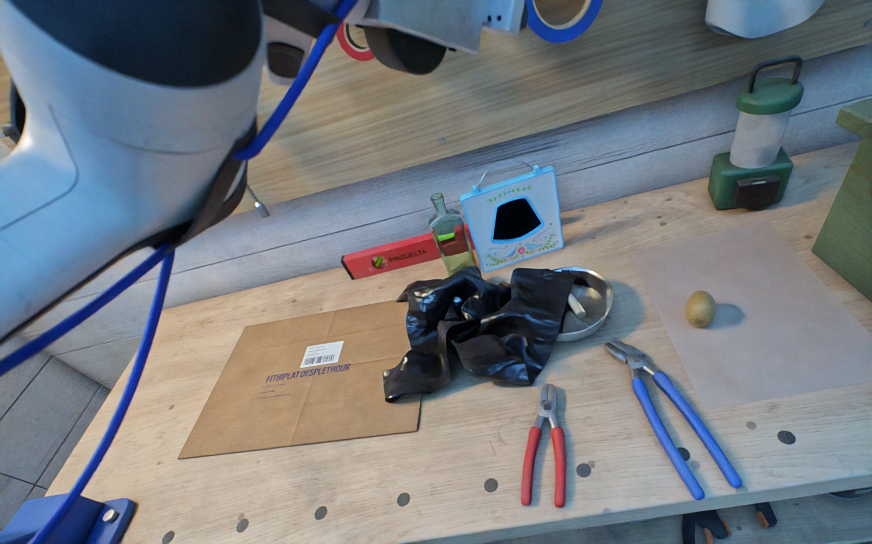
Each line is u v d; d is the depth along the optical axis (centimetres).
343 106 66.7
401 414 62.4
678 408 52.5
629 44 63.0
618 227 79.1
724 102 72.5
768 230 69.5
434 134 71.0
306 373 72.8
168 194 22.5
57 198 21.2
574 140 75.7
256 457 64.2
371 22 26.5
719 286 64.4
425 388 62.4
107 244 22.5
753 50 64.8
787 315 58.3
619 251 74.8
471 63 63.4
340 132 69.7
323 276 91.9
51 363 108.2
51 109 17.4
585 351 62.5
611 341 62.5
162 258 26.5
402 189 80.5
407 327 70.7
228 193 26.1
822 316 57.0
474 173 79.1
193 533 58.2
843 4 61.2
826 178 74.4
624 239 76.5
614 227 79.4
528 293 66.7
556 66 64.6
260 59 18.5
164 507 62.2
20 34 14.3
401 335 73.3
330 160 73.1
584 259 75.6
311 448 62.8
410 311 69.6
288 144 70.5
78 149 19.3
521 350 63.4
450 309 66.9
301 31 24.7
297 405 68.5
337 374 70.9
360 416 64.0
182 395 77.4
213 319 91.2
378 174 75.6
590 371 60.0
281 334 81.4
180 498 62.6
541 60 63.8
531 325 60.4
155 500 63.4
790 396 51.0
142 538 59.6
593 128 74.3
